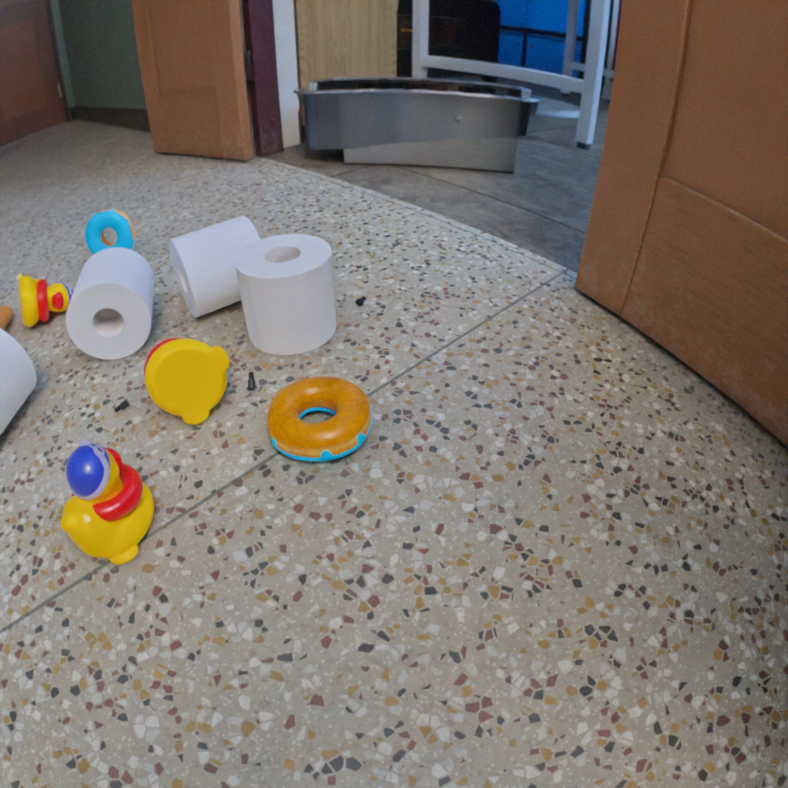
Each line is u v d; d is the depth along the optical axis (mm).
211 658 298
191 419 456
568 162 1166
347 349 550
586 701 270
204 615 323
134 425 464
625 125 458
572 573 345
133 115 1701
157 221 869
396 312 604
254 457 436
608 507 389
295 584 345
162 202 954
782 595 303
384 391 499
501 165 1034
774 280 376
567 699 273
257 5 891
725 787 201
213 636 311
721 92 343
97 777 221
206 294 554
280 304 497
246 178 1033
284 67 1083
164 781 228
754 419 460
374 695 283
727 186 389
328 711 275
